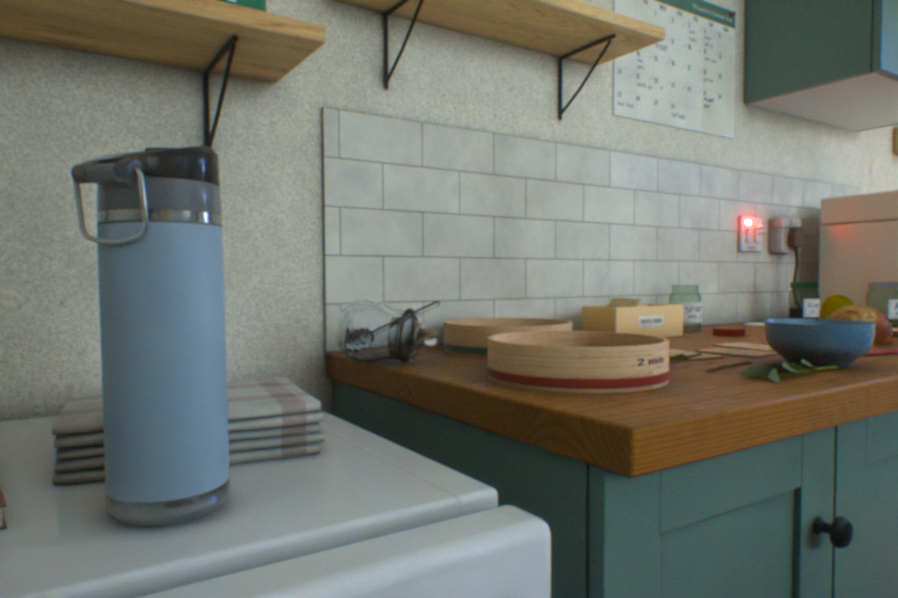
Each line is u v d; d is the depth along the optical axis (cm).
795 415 60.0
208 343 42.5
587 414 52.3
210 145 86.1
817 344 76.1
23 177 76.3
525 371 64.5
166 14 68.3
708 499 59.3
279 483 50.5
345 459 57.1
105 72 80.7
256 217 91.6
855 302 155.4
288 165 93.9
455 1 97.2
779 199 163.8
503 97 115.2
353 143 98.8
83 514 44.0
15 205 76.0
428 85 106.5
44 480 51.6
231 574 35.9
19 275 76.4
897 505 82.9
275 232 93.2
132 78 82.4
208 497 42.7
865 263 153.3
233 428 55.0
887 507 81.4
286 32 74.0
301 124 94.8
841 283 157.9
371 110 101.0
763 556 66.1
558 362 62.6
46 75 77.3
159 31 72.9
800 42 143.0
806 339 76.7
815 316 145.8
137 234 39.3
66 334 79.3
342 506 45.3
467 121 111.0
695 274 146.0
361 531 42.7
